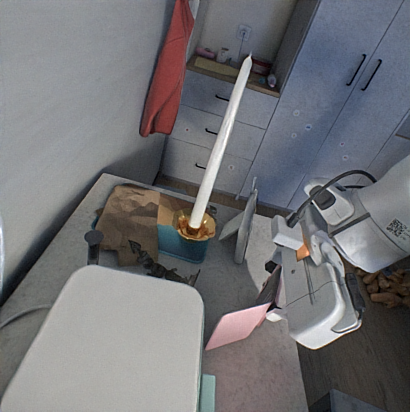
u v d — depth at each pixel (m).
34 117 0.364
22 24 0.298
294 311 0.338
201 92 1.706
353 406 0.576
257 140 1.856
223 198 2.139
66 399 0.231
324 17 1.441
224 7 1.936
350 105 1.681
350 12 1.422
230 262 0.544
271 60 2.104
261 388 0.378
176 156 1.969
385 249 0.295
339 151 1.854
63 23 0.371
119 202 0.560
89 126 0.554
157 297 0.327
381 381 1.309
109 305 0.303
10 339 0.344
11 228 0.381
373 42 1.488
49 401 0.228
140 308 0.310
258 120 1.778
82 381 0.244
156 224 0.540
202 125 1.826
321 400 0.617
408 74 1.563
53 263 0.439
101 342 0.272
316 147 1.851
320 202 0.341
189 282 0.439
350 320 0.287
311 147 1.854
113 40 0.554
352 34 1.475
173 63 0.869
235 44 2.062
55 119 0.418
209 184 0.480
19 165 0.360
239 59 2.117
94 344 0.269
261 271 0.548
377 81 1.595
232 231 0.560
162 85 0.901
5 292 0.411
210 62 1.820
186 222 0.571
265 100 1.704
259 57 2.043
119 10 0.543
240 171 1.999
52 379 0.239
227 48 2.081
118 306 0.305
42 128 0.390
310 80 1.619
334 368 1.294
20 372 0.238
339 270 0.361
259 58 2.000
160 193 0.651
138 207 0.559
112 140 0.733
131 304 0.311
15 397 0.224
